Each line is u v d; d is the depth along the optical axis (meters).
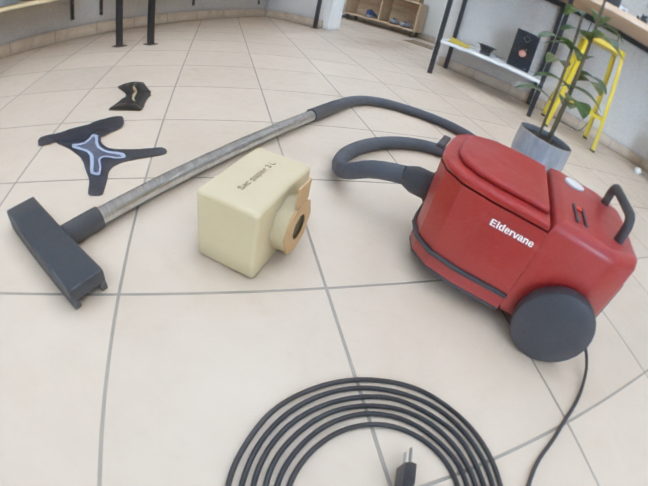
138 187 0.598
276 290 0.525
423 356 0.474
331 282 0.556
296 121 0.946
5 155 0.673
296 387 0.411
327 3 2.747
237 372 0.413
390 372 0.447
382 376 0.441
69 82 1.088
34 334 0.380
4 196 0.565
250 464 0.325
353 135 1.016
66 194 0.604
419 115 1.256
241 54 1.617
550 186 0.520
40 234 0.461
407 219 0.728
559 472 0.344
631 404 0.430
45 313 0.408
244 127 0.936
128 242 0.542
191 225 0.600
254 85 1.239
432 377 0.449
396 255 0.633
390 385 0.432
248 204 0.469
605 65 1.809
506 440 0.382
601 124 1.621
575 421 0.406
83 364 0.371
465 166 0.490
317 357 0.449
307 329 0.481
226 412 0.371
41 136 0.760
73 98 0.970
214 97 1.088
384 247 0.644
